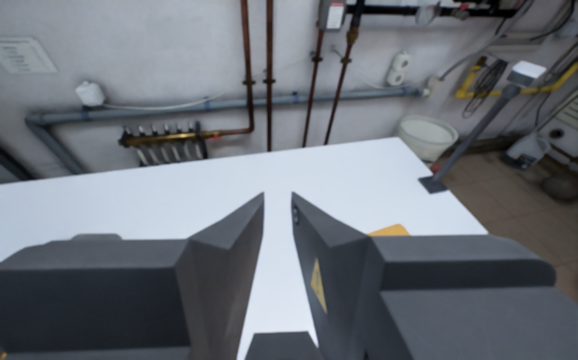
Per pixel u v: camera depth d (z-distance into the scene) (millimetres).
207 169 631
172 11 809
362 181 638
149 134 1138
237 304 65
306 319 397
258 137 1319
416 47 1142
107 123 1046
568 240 1440
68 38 794
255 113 1196
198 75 988
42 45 791
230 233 64
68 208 518
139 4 774
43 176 1167
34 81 861
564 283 1244
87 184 569
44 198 532
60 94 914
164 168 623
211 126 1190
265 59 1006
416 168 691
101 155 1159
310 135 1406
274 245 488
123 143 1046
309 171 652
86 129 1043
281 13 893
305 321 394
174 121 1119
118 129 1080
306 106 1242
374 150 739
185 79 987
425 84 1330
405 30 1065
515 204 1623
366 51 1094
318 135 1423
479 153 2018
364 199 593
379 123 1475
